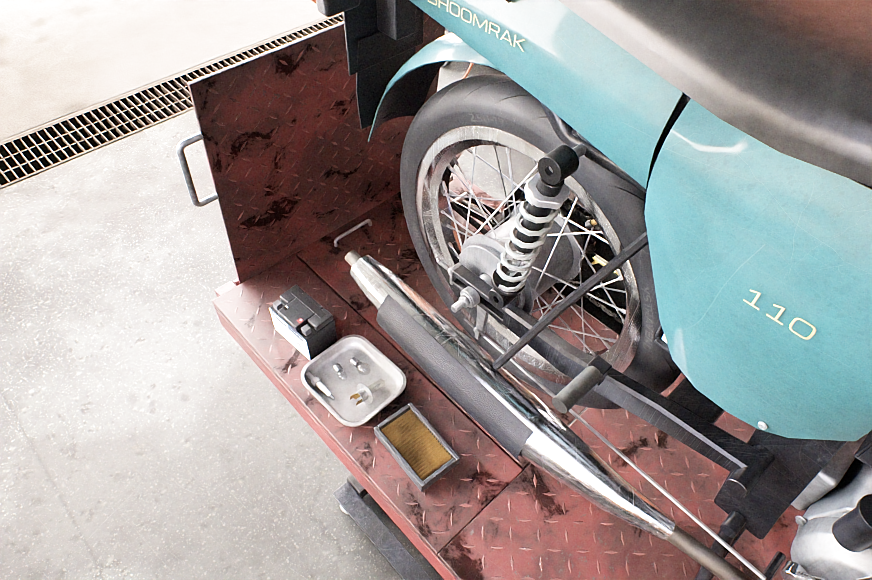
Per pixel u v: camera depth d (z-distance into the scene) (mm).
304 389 1157
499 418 849
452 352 885
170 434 1840
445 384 884
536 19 585
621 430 1121
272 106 1049
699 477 1067
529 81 634
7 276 2216
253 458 1799
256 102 1019
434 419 1125
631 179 632
